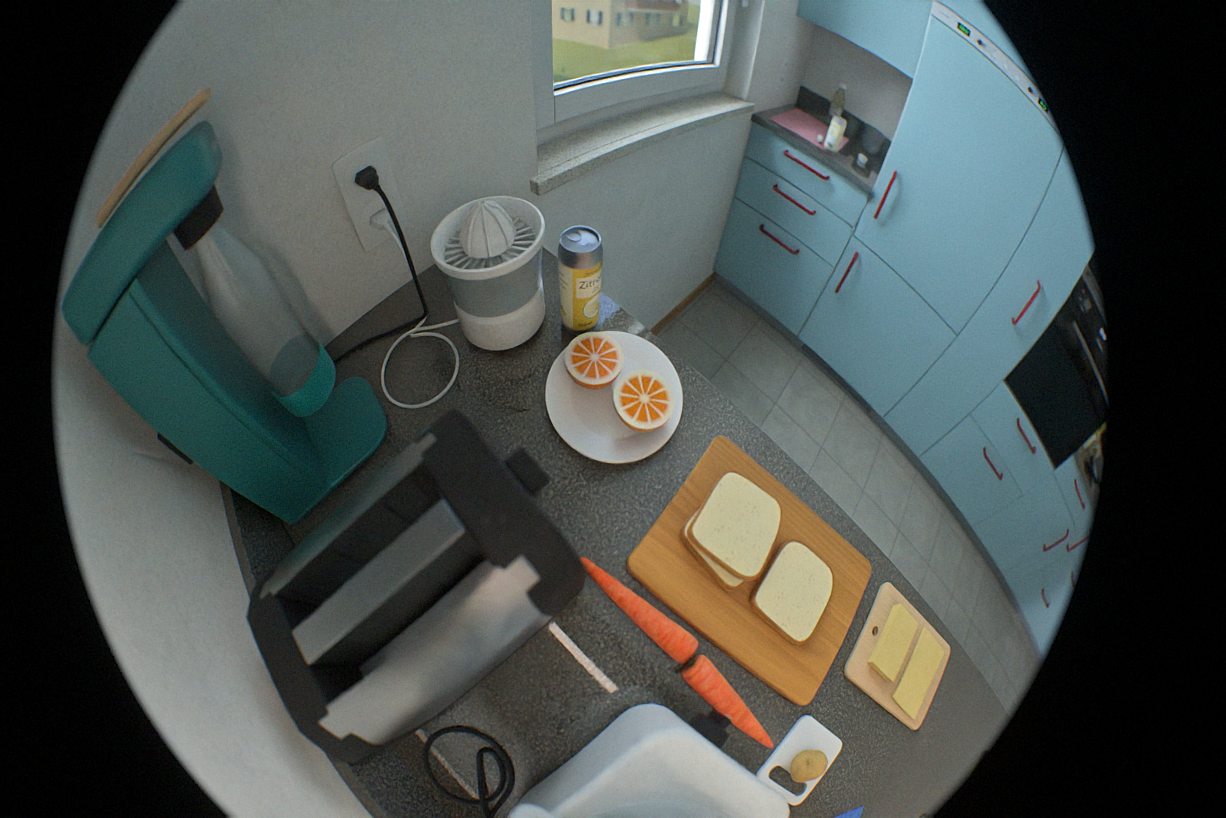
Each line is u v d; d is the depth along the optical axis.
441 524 0.236
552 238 0.855
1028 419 0.653
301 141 0.334
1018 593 0.714
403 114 0.426
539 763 0.275
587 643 0.352
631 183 0.937
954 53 0.377
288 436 0.364
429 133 0.479
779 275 1.538
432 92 0.435
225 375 0.253
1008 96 0.277
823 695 0.291
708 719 0.241
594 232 0.463
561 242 0.448
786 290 1.550
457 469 0.256
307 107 0.310
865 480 1.355
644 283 1.362
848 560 0.365
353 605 0.200
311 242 0.436
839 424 1.506
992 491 0.895
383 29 0.312
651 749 0.203
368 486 0.260
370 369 0.529
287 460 0.343
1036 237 0.418
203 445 0.233
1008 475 0.791
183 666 0.099
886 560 0.371
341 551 0.238
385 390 0.505
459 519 0.240
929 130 0.638
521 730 0.296
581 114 0.764
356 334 0.565
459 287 0.516
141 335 0.137
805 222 1.283
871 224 1.039
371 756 0.223
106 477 0.100
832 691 0.291
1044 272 0.429
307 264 0.449
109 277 0.089
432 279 0.626
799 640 0.313
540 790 0.230
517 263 0.421
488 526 0.236
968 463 1.009
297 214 0.392
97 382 0.113
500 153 0.603
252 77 0.220
